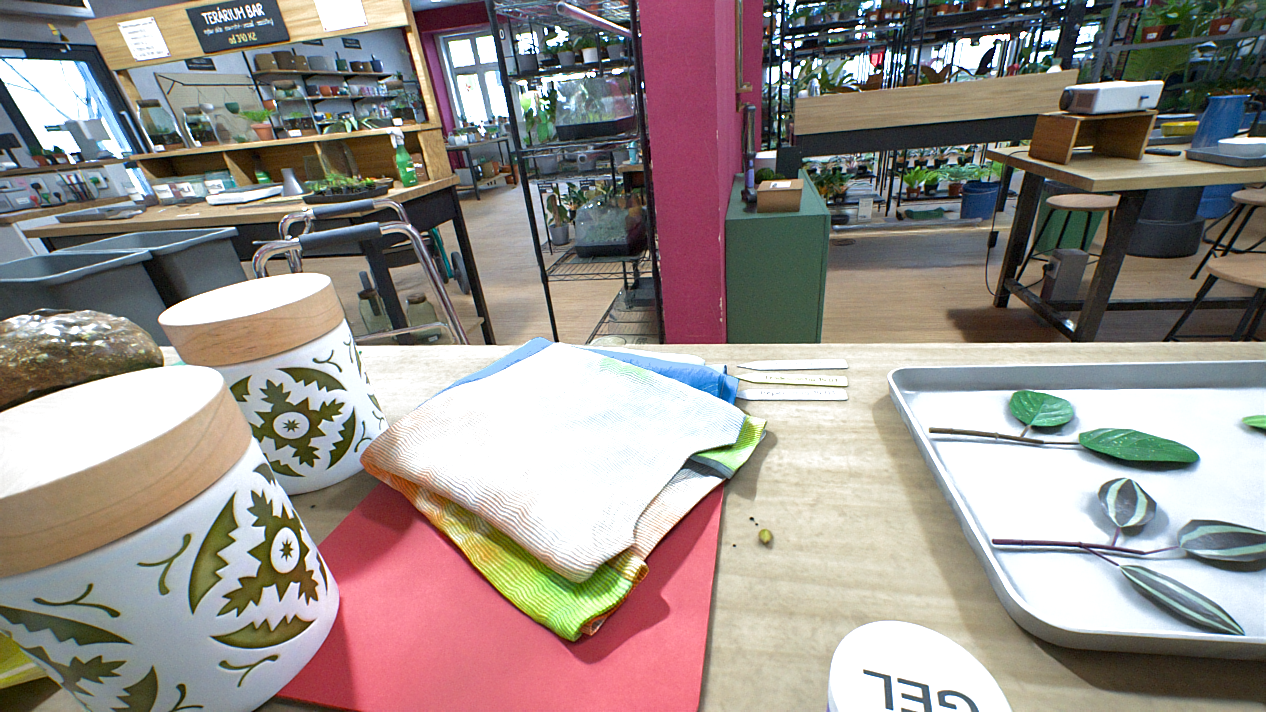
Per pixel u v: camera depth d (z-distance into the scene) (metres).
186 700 0.217
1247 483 0.299
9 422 0.209
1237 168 1.589
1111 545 0.267
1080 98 1.843
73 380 0.522
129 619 0.194
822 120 2.938
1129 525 0.274
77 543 0.176
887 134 2.933
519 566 0.287
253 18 2.111
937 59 6.895
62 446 0.187
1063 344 0.466
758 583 0.275
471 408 0.380
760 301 1.951
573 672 0.238
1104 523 0.284
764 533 0.302
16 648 0.282
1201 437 0.337
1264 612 0.232
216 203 2.156
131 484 0.183
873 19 3.816
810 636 0.246
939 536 0.290
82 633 0.190
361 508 0.354
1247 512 0.281
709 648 0.245
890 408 0.404
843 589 0.266
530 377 0.429
